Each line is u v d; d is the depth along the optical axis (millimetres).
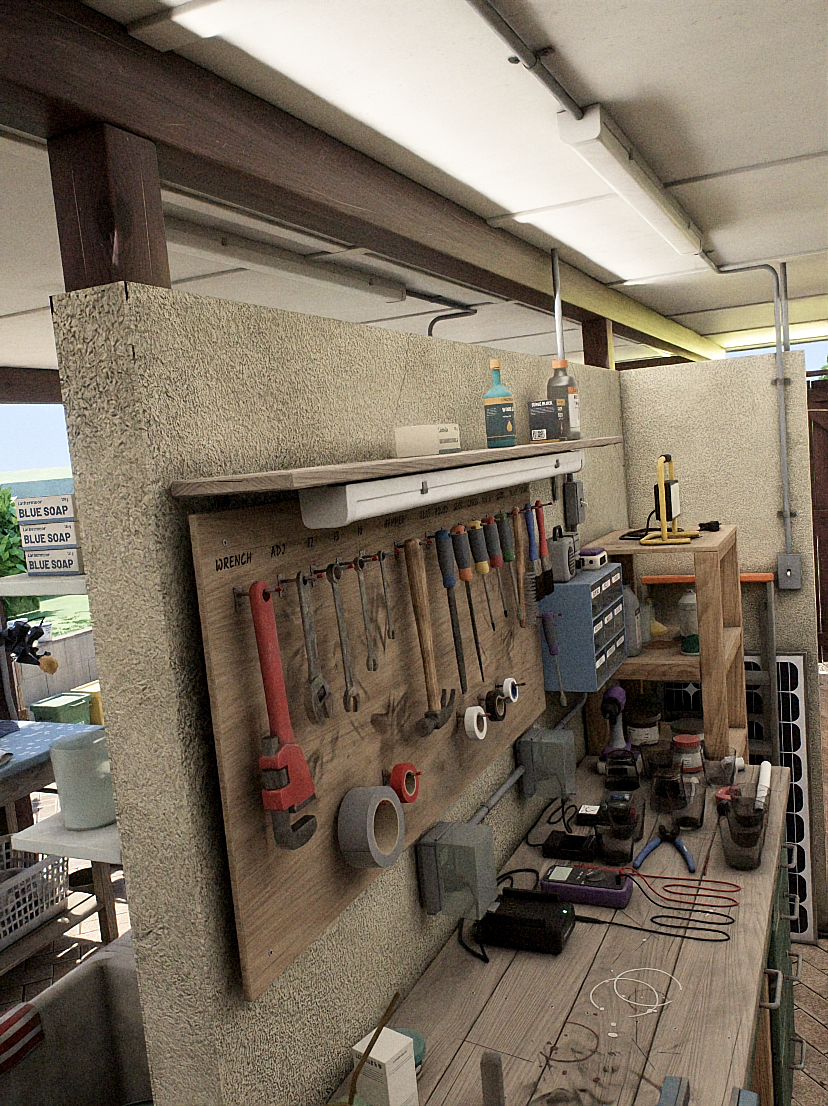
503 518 1876
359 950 1491
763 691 3255
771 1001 2061
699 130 1666
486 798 2031
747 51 1328
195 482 1085
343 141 1555
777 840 2076
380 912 1561
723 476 3289
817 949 3224
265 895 1192
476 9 1082
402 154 1652
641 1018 1492
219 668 1122
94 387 1095
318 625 1335
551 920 1714
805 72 1430
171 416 1121
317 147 1476
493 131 1573
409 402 1742
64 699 6186
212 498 1191
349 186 1569
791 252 2993
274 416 1322
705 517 3335
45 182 1626
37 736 3600
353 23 1133
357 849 1329
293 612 1276
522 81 1365
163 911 1162
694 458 3322
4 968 3260
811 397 6413
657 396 3347
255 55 1198
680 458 3342
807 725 3231
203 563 1102
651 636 3005
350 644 1418
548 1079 1369
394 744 1541
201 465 1171
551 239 2472
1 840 3780
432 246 1883
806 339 6361
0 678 3969
